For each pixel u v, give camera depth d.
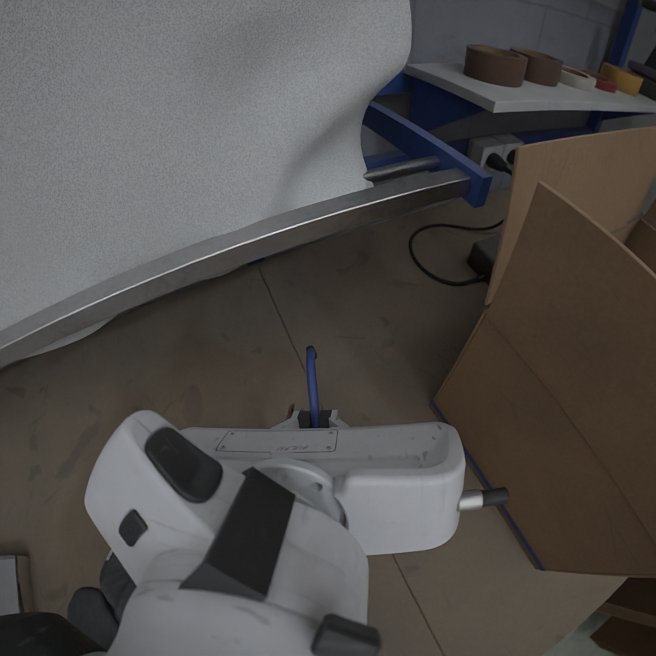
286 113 0.239
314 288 0.647
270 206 0.286
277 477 0.158
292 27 0.191
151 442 0.103
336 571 0.093
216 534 0.084
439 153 0.345
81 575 0.350
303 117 0.241
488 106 0.366
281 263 0.695
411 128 0.374
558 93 0.405
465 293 0.616
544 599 0.301
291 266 0.687
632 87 0.469
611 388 0.168
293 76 0.223
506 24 0.497
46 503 0.414
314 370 0.273
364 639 0.059
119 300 0.256
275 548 0.089
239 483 0.112
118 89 0.175
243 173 0.256
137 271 0.262
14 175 0.169
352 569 0.100
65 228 0.221
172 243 0.285
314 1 0.179
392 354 0.551
